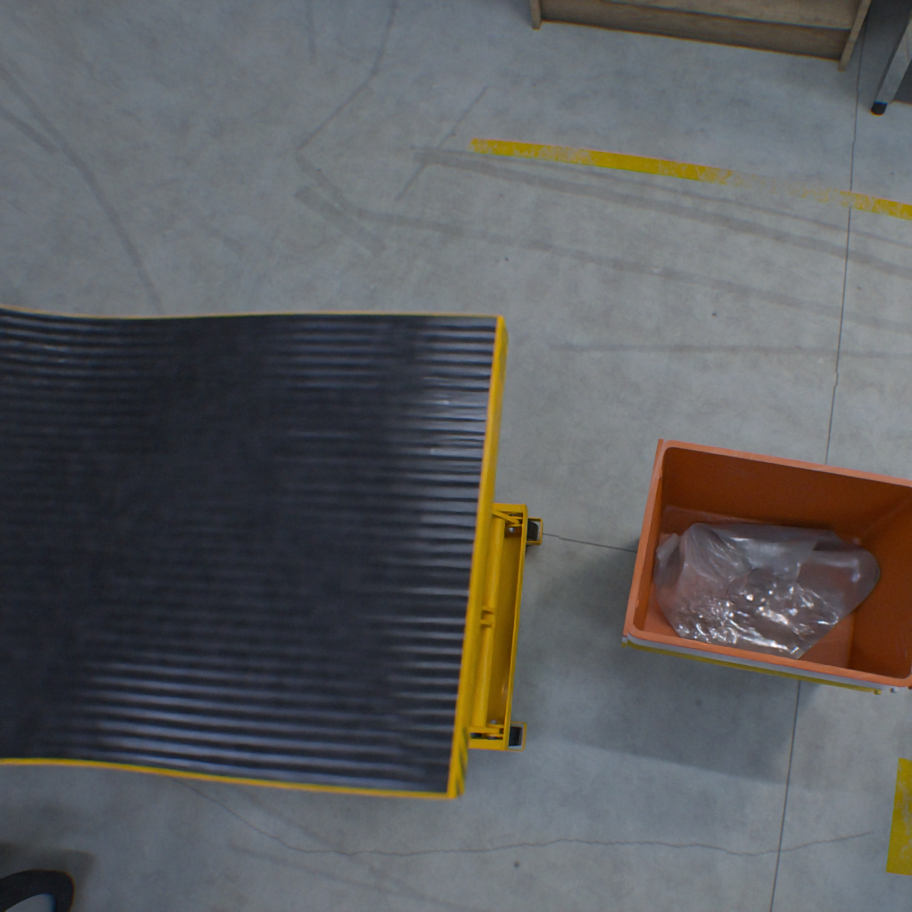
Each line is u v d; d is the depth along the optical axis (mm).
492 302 1364
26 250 1410
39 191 1444
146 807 1128
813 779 1135
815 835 1113
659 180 1438
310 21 1570
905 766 1138
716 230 1403
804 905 1087
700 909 1087
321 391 614
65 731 540
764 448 1282
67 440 607
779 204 1421
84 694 548
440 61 1541
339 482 592
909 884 1091
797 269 1379
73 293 1388
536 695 1172
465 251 1395
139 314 1374
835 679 918
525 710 1166
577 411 1304
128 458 600
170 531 583
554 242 1398
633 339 1341
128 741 538
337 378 617
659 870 1102
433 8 1583
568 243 1398
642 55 1540
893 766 1139
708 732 1155
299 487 591
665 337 1341
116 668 553
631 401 1308
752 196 1426
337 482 592
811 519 1077
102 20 1544
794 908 1086
